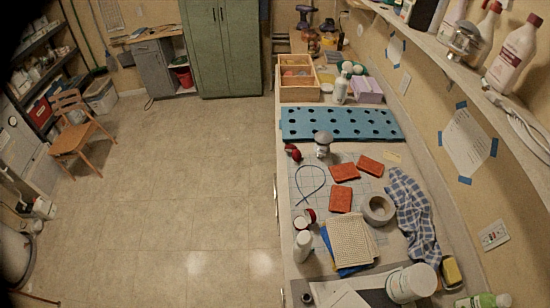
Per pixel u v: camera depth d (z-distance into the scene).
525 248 0.444
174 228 1.517
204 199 1.701
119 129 2.026
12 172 0.896
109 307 1.066
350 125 1.001
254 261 1.481
